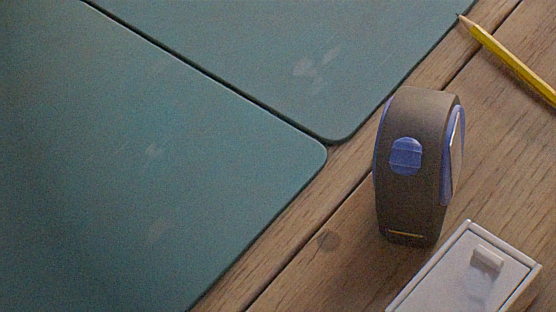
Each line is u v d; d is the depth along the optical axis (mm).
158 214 545
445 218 536
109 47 636
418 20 633
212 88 606
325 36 629
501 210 537
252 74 612
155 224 540
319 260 523
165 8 657
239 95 601
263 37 632
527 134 571
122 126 590
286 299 508
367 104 589
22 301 511
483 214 536
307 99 595
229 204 547
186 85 609
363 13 641
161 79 614
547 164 555
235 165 565
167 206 548
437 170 490
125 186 559
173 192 555
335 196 551
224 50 627
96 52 634
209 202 548
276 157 567
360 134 579
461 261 486
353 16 640
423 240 517
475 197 544
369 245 528
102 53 633
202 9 654
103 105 602
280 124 583
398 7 642
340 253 525
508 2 644
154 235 536
